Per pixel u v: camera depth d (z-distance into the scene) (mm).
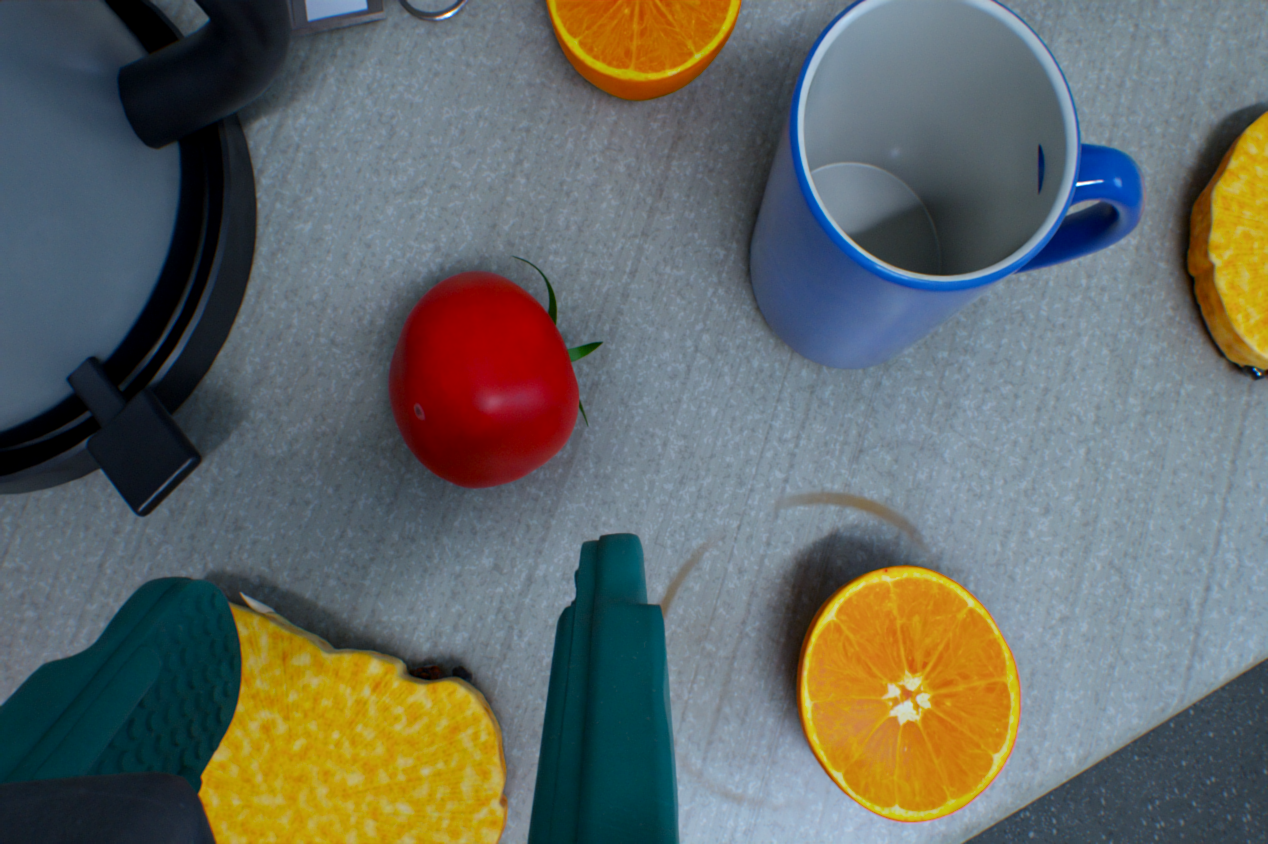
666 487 303
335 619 295
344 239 314
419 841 269
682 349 311
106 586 295
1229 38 332
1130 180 233
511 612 296
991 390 311
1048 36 330
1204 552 304
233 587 296
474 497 302
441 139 320
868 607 267
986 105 254
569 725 105
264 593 296
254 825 268
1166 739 1174
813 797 290
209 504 299
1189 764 1170
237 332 308
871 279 221
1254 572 304
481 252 314
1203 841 1156
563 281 313
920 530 303
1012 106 245
